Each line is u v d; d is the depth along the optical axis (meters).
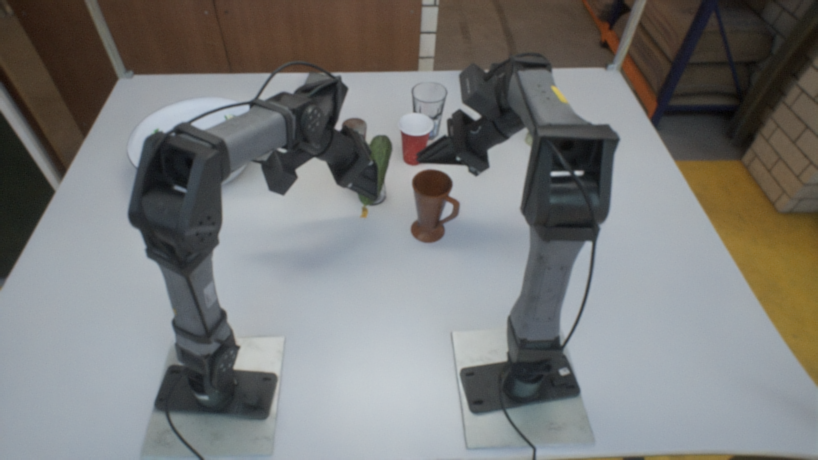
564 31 3.398
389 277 1.016
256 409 0.831
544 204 0.603
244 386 0.846
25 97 1.747
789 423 0.829
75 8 1.546
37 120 1.807
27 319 0.951
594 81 1.480
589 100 1.418
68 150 2.585
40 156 1.412
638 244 1.075
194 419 0.820
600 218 0.614
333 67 1.706
